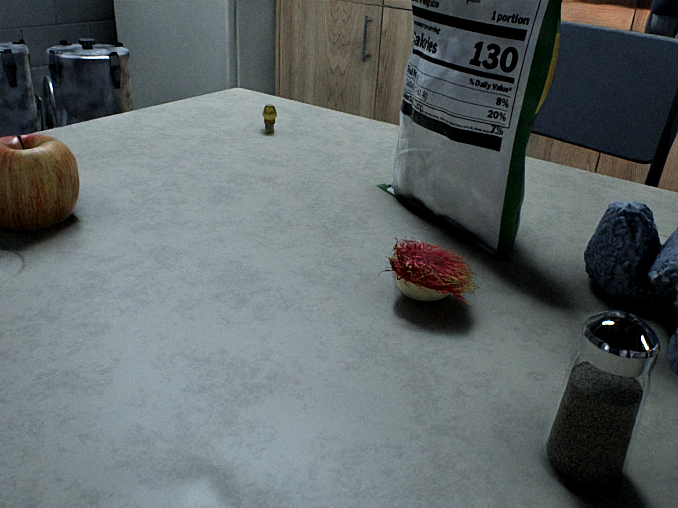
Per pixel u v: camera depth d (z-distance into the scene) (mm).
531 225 587
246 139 760
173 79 2880
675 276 426
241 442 320
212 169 663
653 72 1018
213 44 2675
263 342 397
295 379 367
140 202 576
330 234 542
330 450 319
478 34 486
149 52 2905
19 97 1263
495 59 477
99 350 379
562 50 1116
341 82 2580
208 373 367
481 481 308
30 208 496
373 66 2473
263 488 295
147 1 2799
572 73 1108
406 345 404
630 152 1057
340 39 2512
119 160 669
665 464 326
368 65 2484
